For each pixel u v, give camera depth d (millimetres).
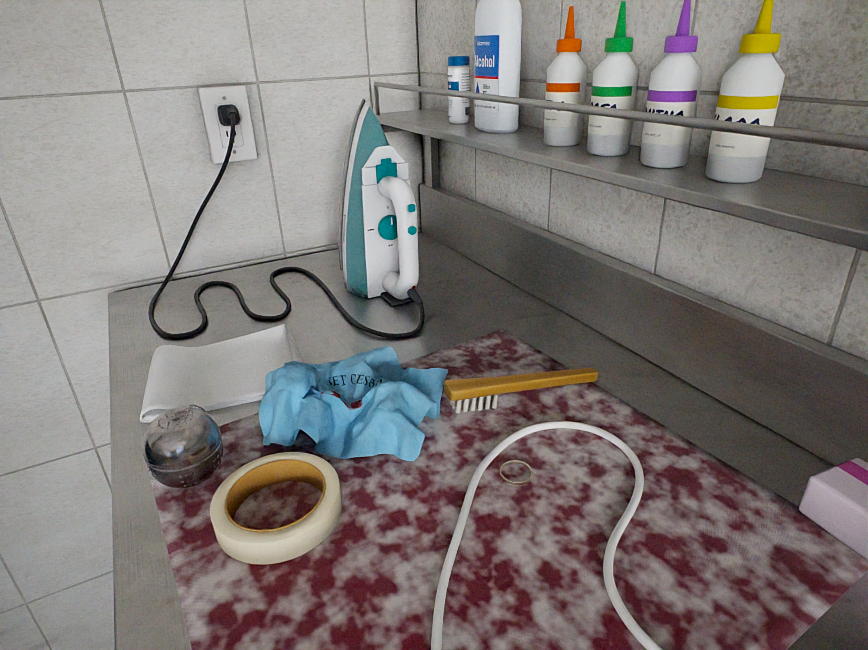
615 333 713
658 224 639
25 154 816
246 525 462
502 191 899
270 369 670
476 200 976
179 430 477
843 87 445
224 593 405
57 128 822
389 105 1045
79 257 900
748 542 431
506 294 861
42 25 771
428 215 1106
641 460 517
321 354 713
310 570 420
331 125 1009
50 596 1101
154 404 593
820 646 358
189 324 802
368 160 769
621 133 572
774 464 508
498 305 827
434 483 499
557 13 700
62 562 1087
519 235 848
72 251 892
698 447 530
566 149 628
